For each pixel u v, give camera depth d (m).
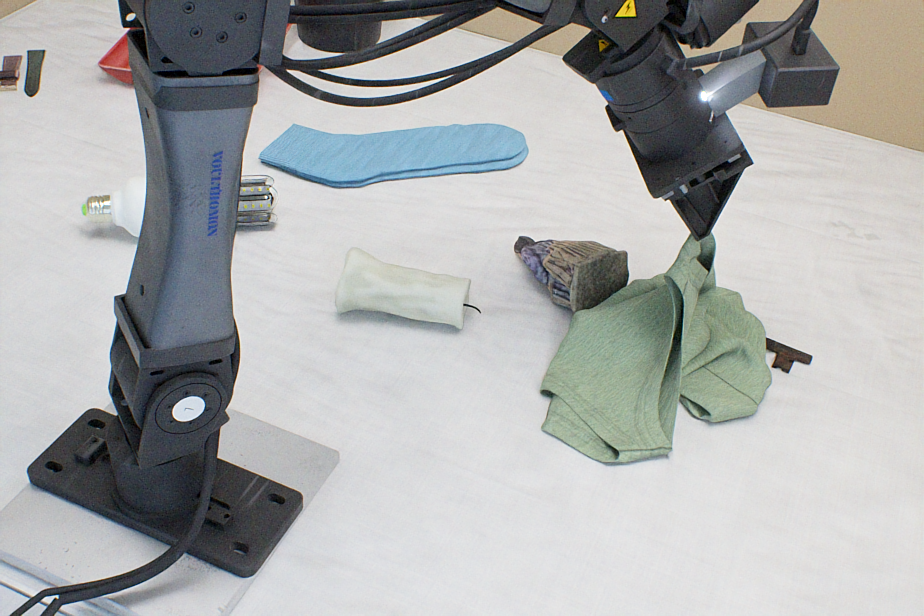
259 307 0.928
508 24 1.351
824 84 0.717
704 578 0.742
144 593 0.684
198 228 0.584
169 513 0.714
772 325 0.964
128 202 0.950
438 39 1.356
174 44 0.505
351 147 1.112
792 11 1.195
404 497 0.777
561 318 0.948
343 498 0.772
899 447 0.856
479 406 0.855
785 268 1.033
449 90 1.255
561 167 1.143
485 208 1.072
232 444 0.787
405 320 0.930
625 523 0.775
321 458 0.784
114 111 1.160
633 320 0.893
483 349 0.908
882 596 0.742
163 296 0.605
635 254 1.031
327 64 0.665
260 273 0.964
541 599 0.719
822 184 1.157
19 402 0.820
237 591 0.691
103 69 1.180
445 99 1.238
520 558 0.743
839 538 0.779
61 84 1.196
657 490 0.801
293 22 0.609
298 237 1.010
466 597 0.715
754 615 0.722
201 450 0.710
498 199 1.086
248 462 0.775
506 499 0.783
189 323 0.622
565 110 1.239
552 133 1.197
